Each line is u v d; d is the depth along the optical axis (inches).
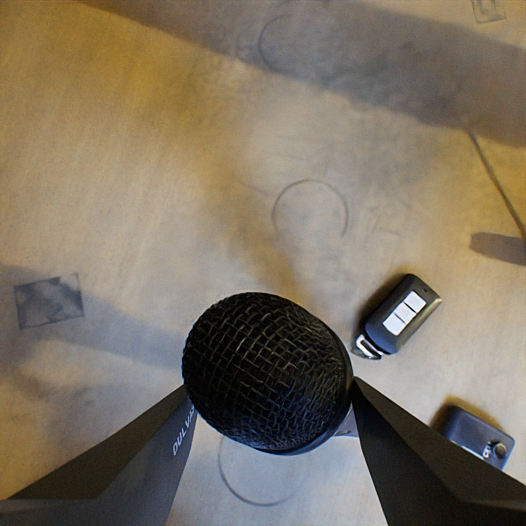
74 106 12.80
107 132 12.68
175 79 12.88
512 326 11.75
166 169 12.50
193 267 12.09
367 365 11.66
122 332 11.88
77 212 12.36
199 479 11.32
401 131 12.56
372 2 13.13
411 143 12.50
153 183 12.45
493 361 11.63
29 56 13.04
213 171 12.47
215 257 12.12
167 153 12.56
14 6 13.28
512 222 12.14
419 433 3.28
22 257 12.20
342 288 11.96
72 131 12.70
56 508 2.11
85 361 11.78
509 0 13.08
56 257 12.19
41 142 12.66
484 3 13.07
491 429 10.82
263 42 13.00
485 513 2.19
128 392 11.65
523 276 11.93
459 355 11.66
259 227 12.22
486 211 12.20
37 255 12.20
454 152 12.45
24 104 12.83
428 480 2.81
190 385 3.55
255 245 12.16
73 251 12.21
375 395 4.08
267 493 11.25
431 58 12.85
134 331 11.87
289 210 12.28
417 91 12.72
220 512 11.21
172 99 12.79
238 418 3.36
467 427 10.84
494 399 11.49
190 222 12.27
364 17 13.07
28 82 12.93
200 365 3.41
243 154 12.53
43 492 2.56
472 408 11.47
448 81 12.75
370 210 12.25
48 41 13.10
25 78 12.95
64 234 12.28
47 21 13.20
